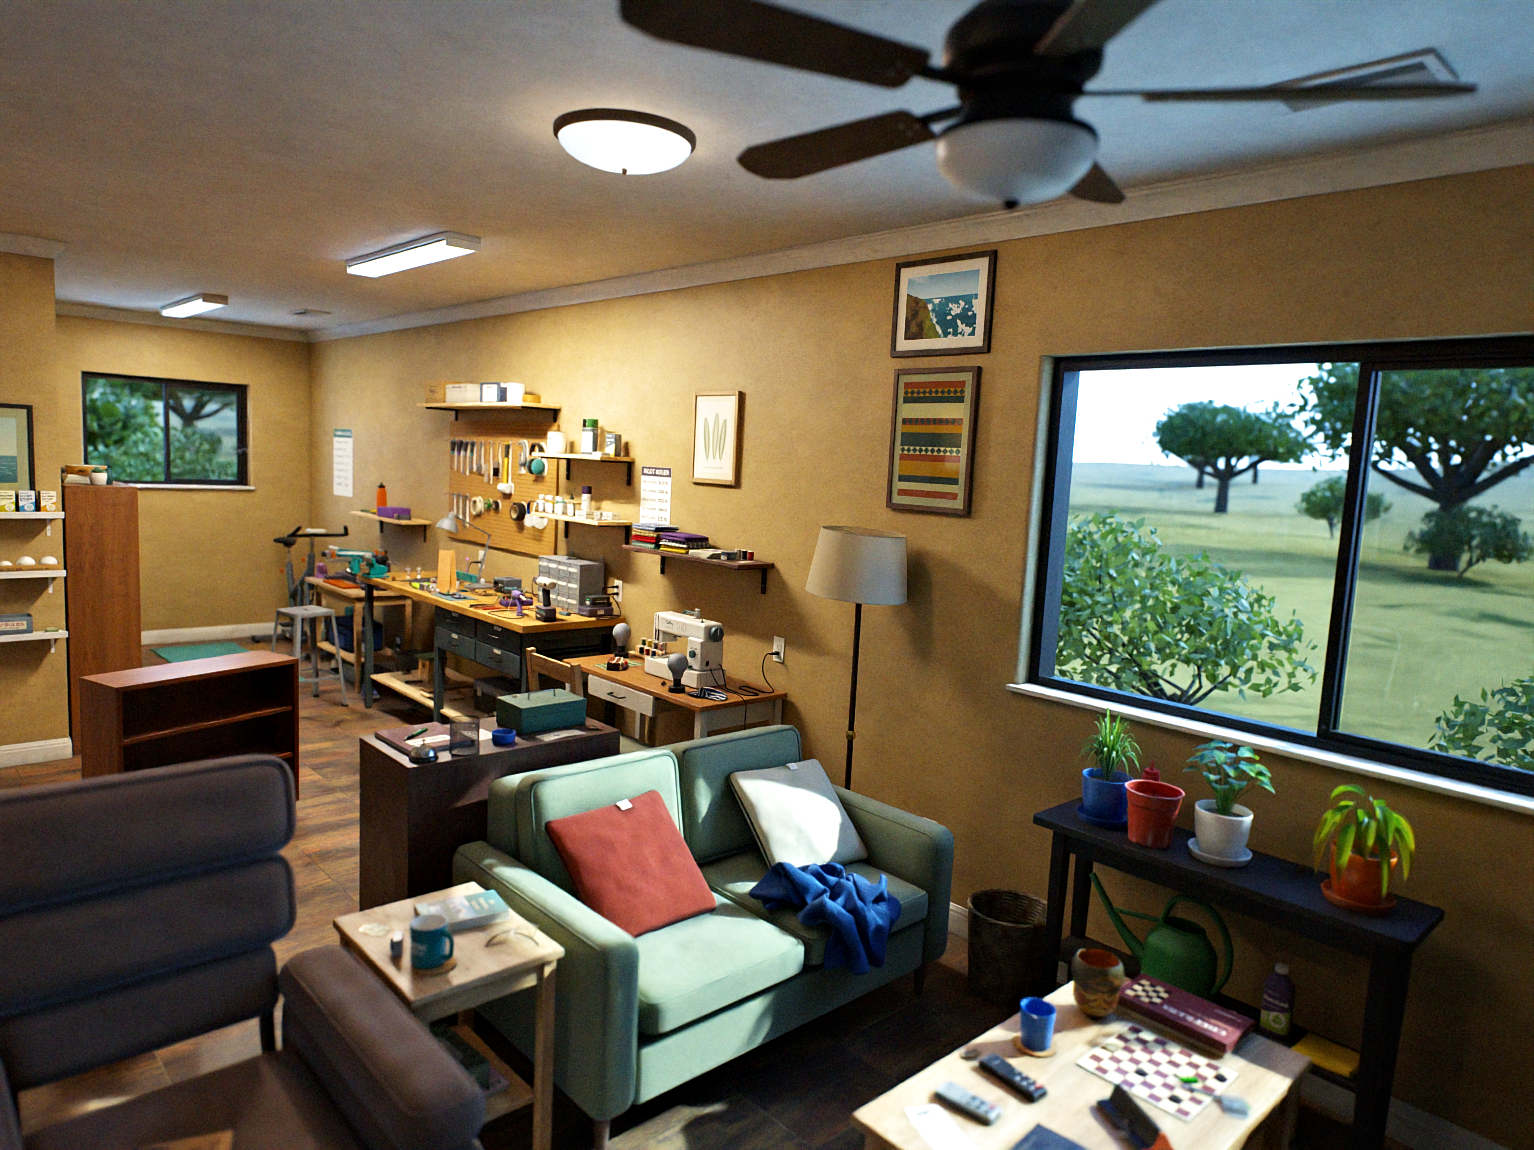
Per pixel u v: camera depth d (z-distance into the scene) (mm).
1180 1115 2089
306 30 2262
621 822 2941
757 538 4615
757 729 3576
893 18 2047
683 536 4738
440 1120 1757
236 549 8644
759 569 4614
